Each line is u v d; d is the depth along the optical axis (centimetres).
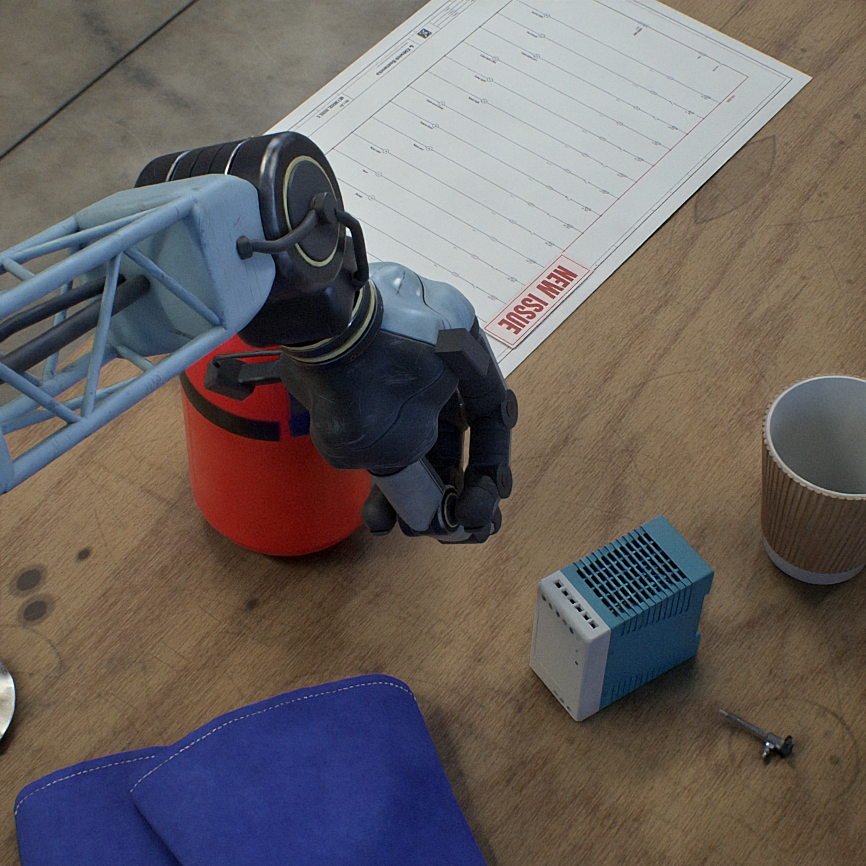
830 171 162.9
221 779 121.7
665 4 175.4
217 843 119.5
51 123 282.4
